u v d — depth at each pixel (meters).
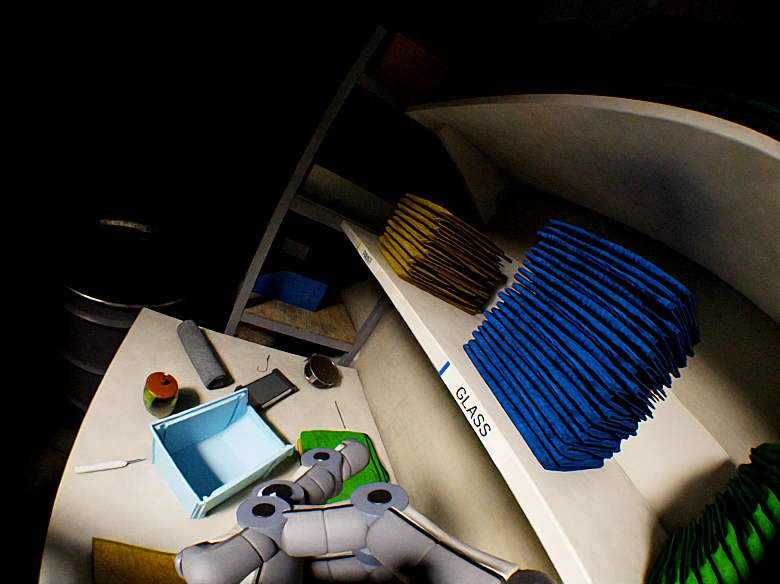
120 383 0.486
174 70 2.789
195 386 0.602
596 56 0.234
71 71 2.277
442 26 1.259
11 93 1.726
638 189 0.241
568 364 0.204
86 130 2.449
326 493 0.099
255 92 3.339
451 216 0.434
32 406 0.794
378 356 0.917
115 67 2.540
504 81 0.346
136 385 0.508
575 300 0.221
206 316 2.151
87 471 0.297
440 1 1.025
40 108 2.246
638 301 0.160
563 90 0.271
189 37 2.681
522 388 0.242
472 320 0.488
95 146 3.029
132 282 0.814
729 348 0.151
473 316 0.521
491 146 0.501
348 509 0.067
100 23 2.066
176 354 0.647
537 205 0.552
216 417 0.486
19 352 0.918
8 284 0.956
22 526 0.373
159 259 1.007
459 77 0.487
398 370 0.806
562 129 0.270
